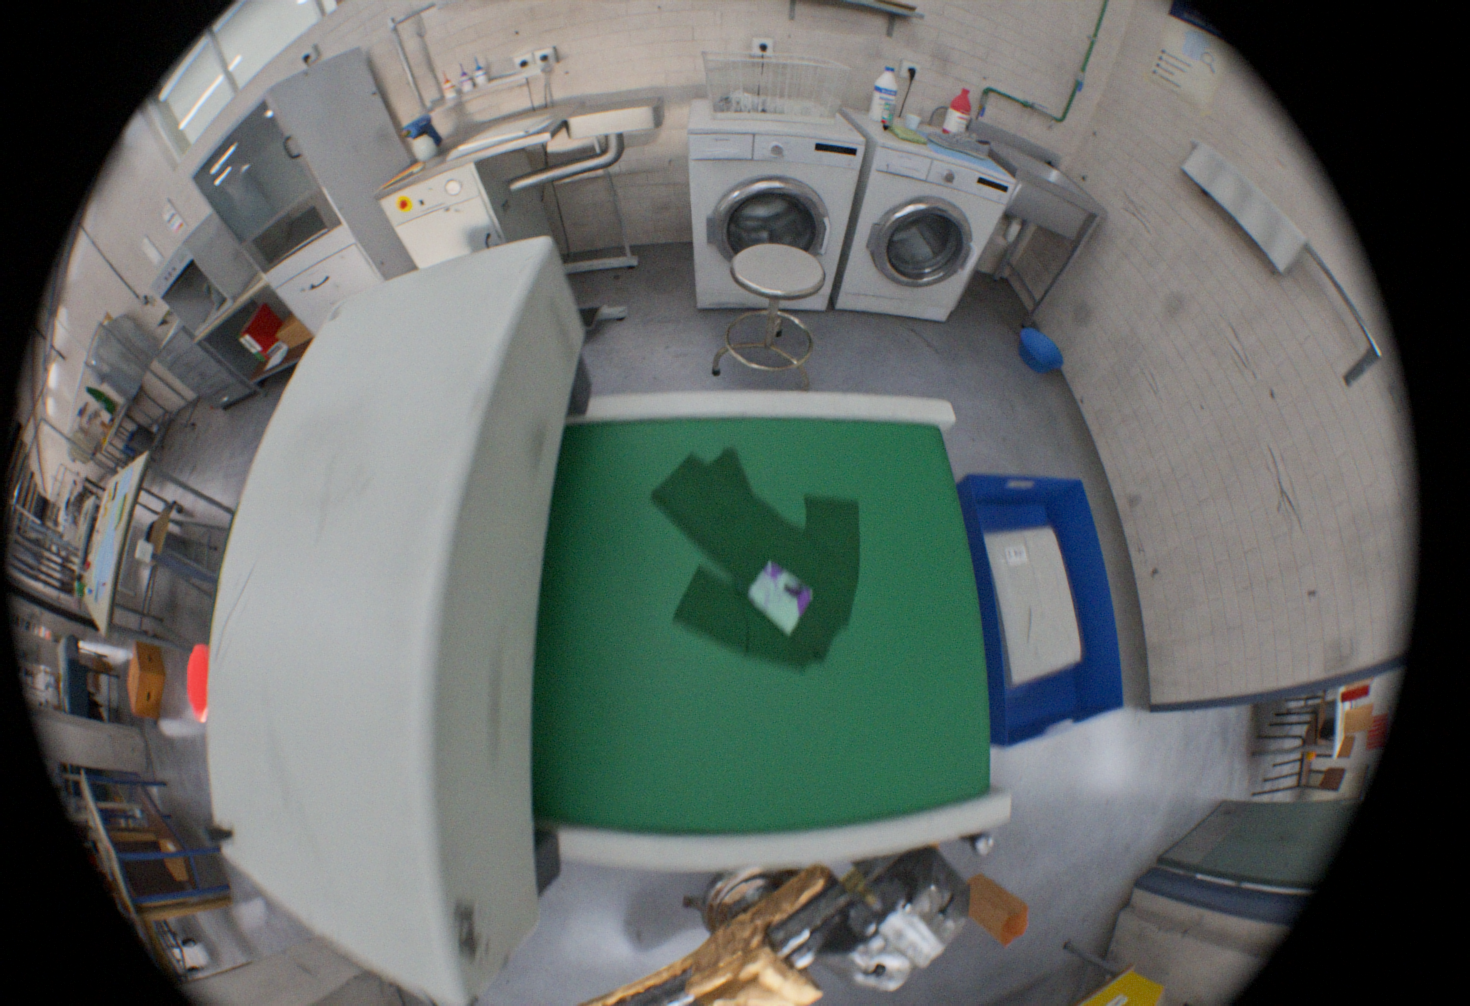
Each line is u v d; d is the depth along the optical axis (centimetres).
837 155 96.7
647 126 94.7
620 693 48.3
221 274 83.4
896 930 45.8
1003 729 56.9
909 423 62.0
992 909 67.1
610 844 40.1
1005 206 108.4
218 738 16.9
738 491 56.9
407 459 26.7
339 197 80.8
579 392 57.6
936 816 39.8
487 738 26.8
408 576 23.3
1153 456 107.8
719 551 53.4
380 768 18.4
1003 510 87.9
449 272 36.2
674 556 54.7
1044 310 164.3
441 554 24.2
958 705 46.2
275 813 15.5
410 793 18.0
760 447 60.5
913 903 47.9
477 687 26.6
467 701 25.0
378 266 116.5
